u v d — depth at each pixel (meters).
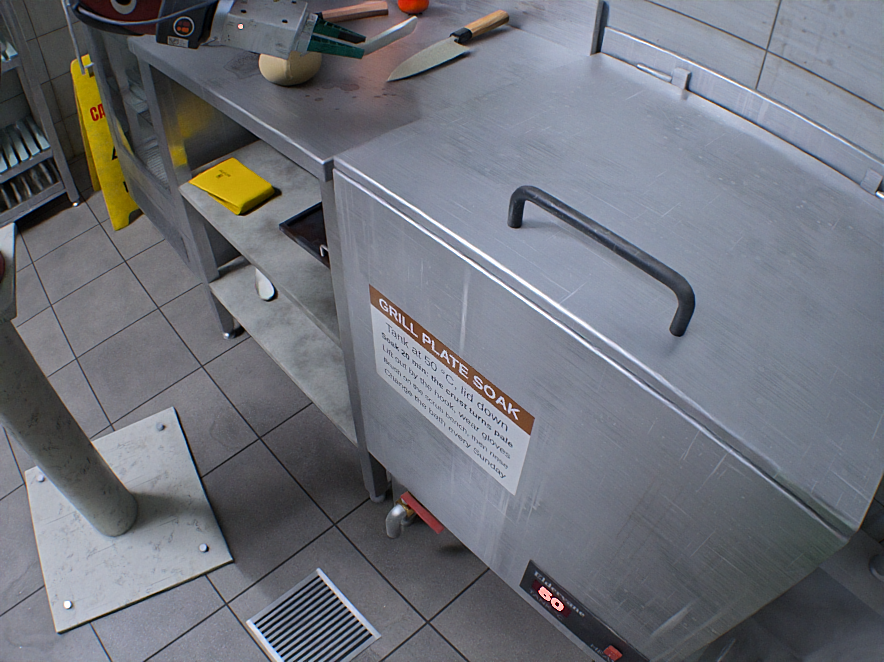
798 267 0.540
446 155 0.640
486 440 0.706
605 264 0.528
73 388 1.500
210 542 1.228
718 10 0.714
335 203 0.731
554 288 0.505
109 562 1.167
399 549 1.258
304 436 1.442
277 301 1.436
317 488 1.349
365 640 1.116
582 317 0.484
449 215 0.568
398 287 0.675
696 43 0.772
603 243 0.482
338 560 1.234
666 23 0.789
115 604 1.102
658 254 0.541
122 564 1.168
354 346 0.863
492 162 0.633
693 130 0.714
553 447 0.605
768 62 0.703
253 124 0.744
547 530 0.712
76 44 1.388
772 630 1.069
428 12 1.019
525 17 0.949
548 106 0.730
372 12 0.967
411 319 0.690
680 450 0.462
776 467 0.392
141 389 1.512
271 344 1.345
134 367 1.561
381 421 0.941
